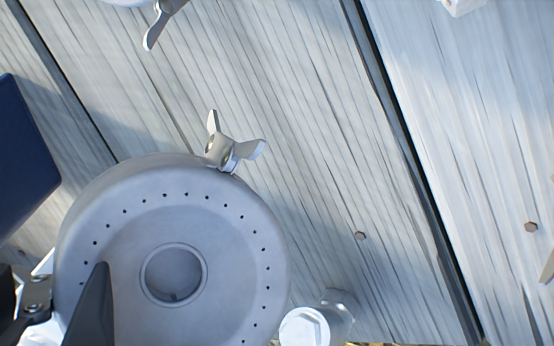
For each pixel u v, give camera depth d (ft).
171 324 0.677
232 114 1.280
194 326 0.680
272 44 1.155
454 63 1.050
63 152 1.536
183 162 0.651
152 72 1.294
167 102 1.325
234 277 0.679
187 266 0.711
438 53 1.050
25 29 1.359
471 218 1.212
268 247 0.664
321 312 1.312
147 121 1.376
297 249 1.432
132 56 1.289
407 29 1.046
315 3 1.079
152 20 1.221
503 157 1.114
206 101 1.286
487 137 1.104
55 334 1.382
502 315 1.321
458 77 1.061
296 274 1.480
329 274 1.440
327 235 1.374
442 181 1.189
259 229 0.659
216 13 1.161
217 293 0.684
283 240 0.669
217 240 0.672
